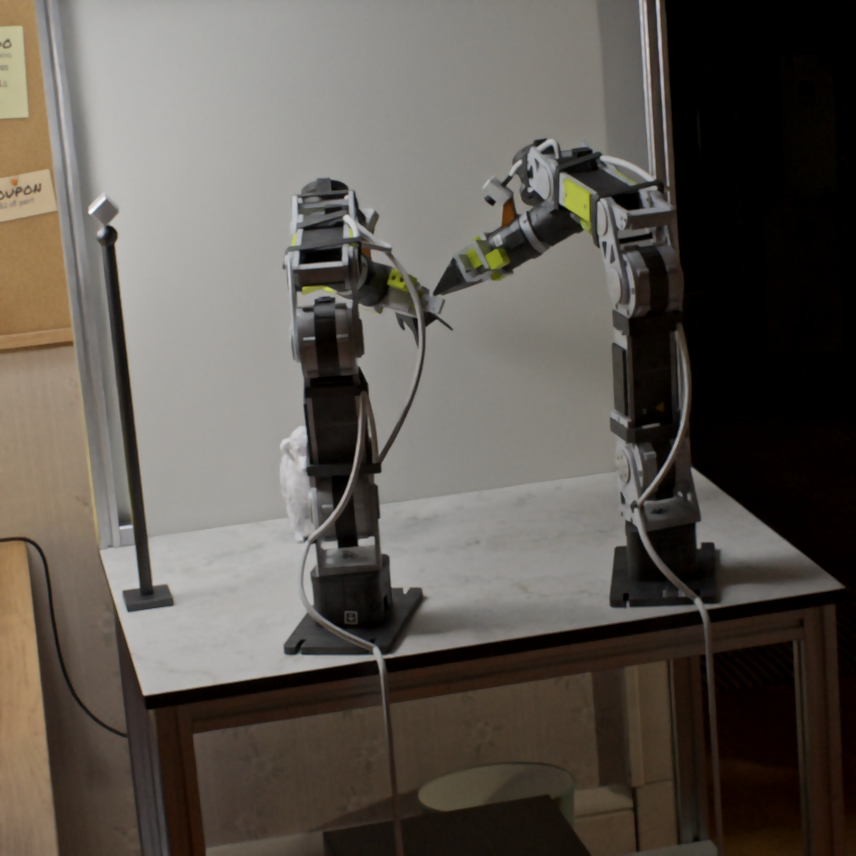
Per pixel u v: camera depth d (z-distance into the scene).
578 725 3.897
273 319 3.342
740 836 4.145
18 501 3.642
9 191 3.526
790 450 6.431
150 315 3.304
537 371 3.443
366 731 3.829
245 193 3.297
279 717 2.823
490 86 3.340
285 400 3.371
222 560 3.238
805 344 7.454
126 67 3.226
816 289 7.406
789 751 4.488
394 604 2.976
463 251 3.176
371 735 3.832
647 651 2.908
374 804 3.859
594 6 3.348
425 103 3.325
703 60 7.099
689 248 8.376
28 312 3.571
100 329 3.293
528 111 3.359
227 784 3.804
